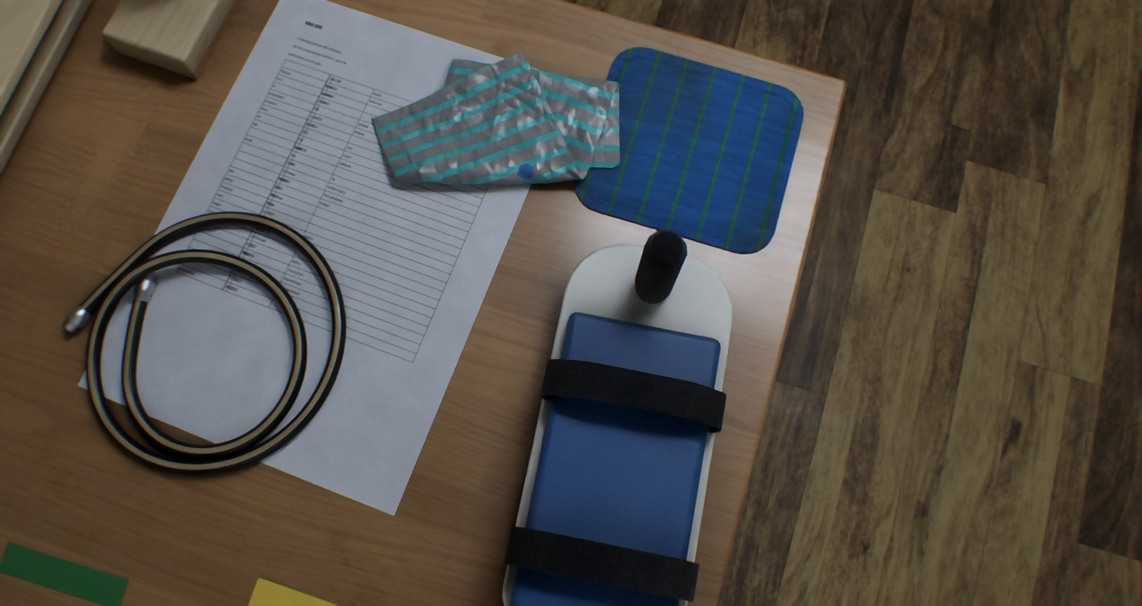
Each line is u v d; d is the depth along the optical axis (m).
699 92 0.868
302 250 0.813
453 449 0.773
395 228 0.830
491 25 0.891
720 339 0.764
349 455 0.771
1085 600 1.437
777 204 0.836
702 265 0.783
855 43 1.732
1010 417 1.525
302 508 0.758
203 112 0.863
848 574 1.451
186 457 0.770
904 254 1.609
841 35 1.736
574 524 0.705
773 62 0.881
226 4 0.876
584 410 0.731
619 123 0.859
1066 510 1.479
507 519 0.757
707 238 0.826
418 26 0.891
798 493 1.489
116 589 0.737
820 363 1.552
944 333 1.567
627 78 0.872
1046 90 1.706
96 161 0.849
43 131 0.858
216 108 0.865
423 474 0.767
